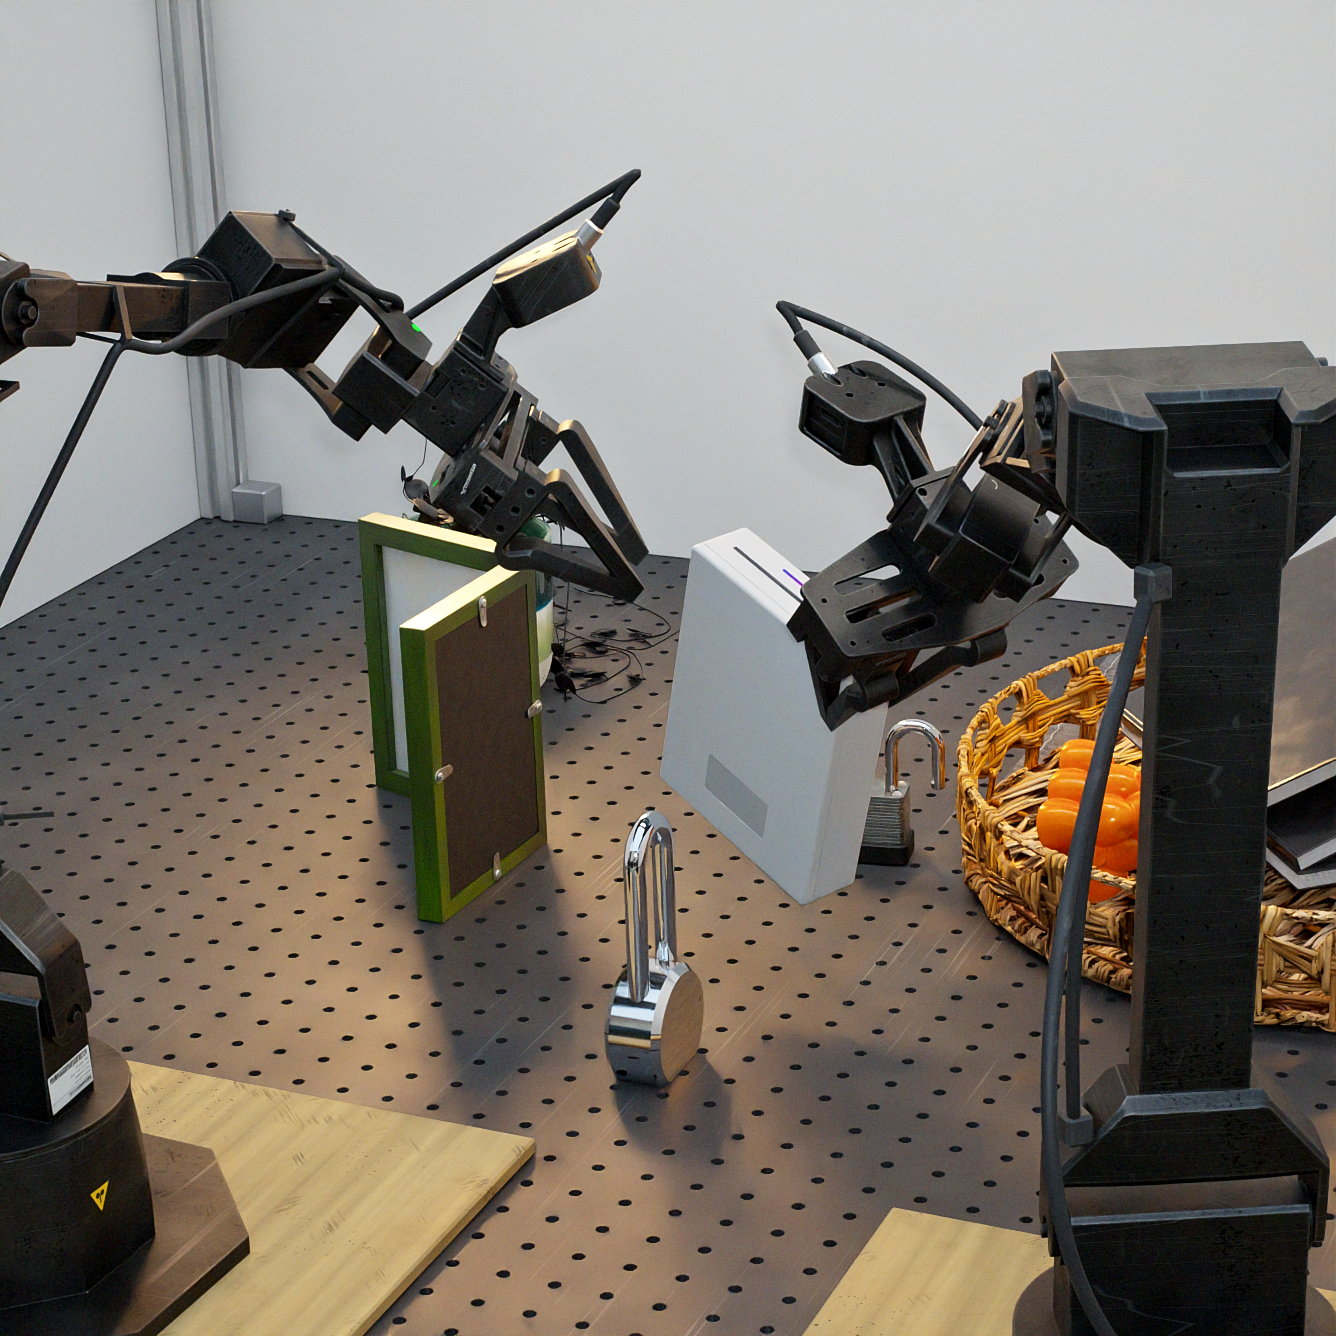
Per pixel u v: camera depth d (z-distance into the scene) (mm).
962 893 1745
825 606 1418
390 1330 1343
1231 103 2034
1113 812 1626
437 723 1693
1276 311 2068
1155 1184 1123
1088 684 1888
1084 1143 1107
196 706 2057
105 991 1662
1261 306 2071
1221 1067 1107
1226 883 1075
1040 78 2080
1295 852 1621
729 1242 1402
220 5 2316
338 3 2275
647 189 2225
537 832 1818
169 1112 1516
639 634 2162
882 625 1424
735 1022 1605
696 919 1724
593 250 2259
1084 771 1649
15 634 2202
